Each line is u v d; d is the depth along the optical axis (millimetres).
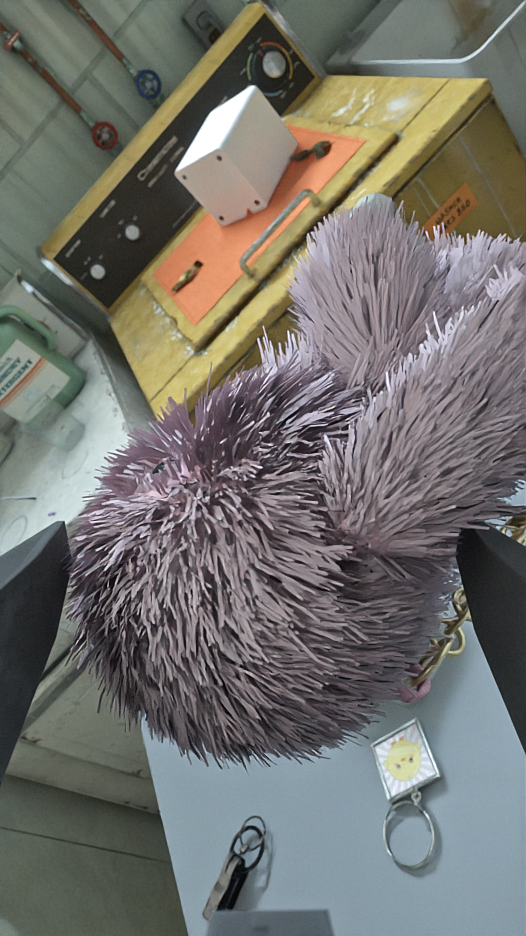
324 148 1106
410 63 1234
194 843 579
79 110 1398
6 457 1381
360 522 103
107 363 1356
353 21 1535
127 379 1382
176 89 1353
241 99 1109
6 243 1510
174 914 1399
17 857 1219
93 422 1178
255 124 1107
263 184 1120
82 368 1365
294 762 556
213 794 593
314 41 1527
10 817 1274
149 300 1319
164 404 1031
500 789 441
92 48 1384
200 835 579
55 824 1342
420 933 428
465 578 123
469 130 942
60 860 1285
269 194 1130
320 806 519
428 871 444
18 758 1254
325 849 498
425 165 946
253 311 1000
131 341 1265
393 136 980
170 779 636
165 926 1357
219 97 1317
